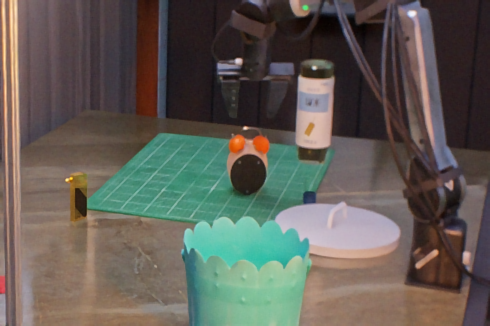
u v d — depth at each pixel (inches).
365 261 74.86
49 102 127.07
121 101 149.49
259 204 85.82
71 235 79.42
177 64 154.85
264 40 78.47
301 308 67.44
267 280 59.28
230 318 60.18
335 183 91.35
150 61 152.88
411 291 70.06
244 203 86.04
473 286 71.26
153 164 96.06
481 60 138.22
